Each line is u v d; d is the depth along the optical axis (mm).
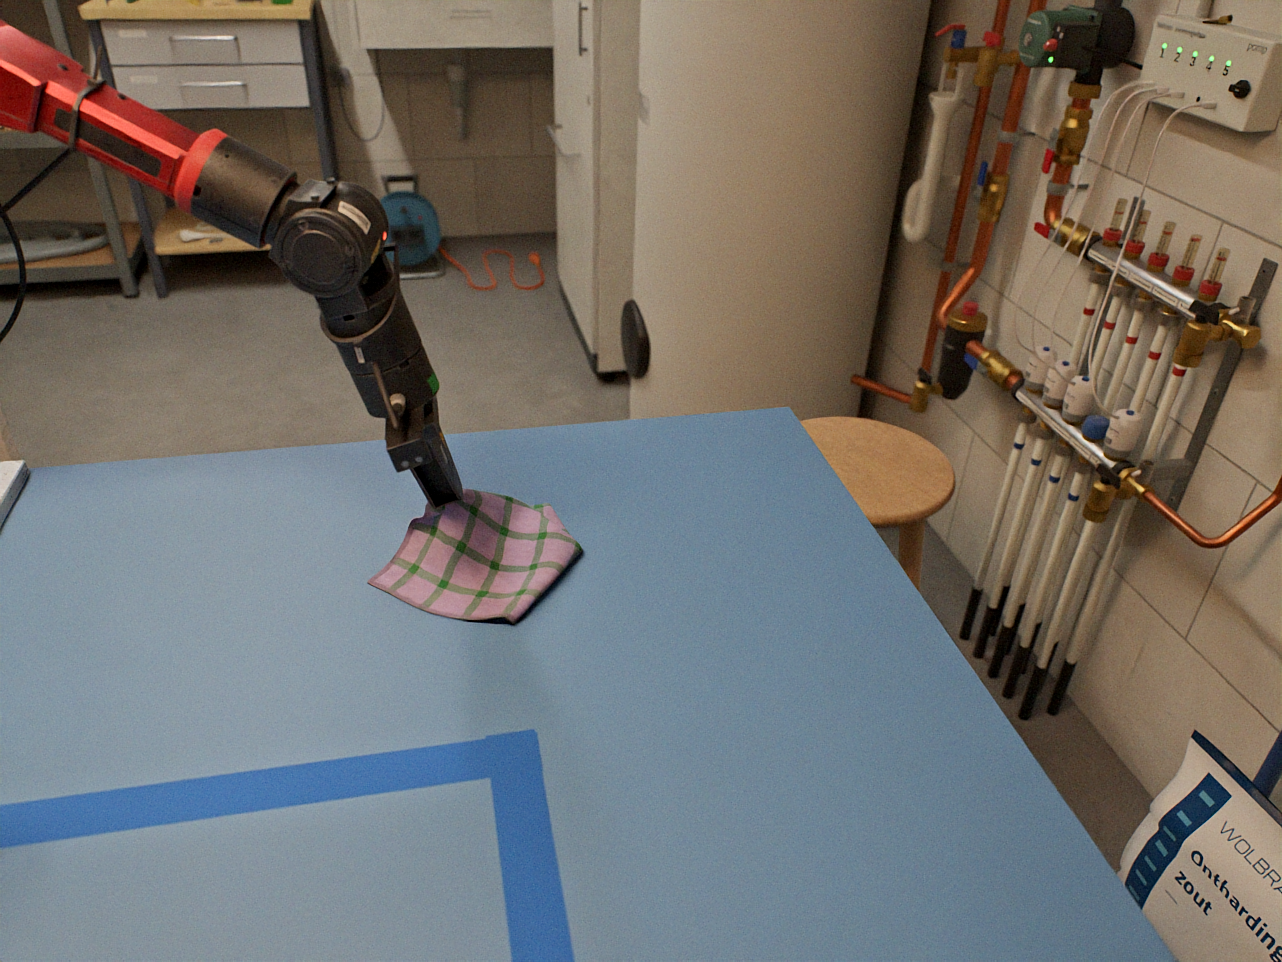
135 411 2647
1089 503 1448
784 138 1870
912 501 1535
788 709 689
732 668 722
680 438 995
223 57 2927
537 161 3768
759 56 1799
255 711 673
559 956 533
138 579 786
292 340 3038
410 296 3351
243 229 644
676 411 2274
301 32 2938
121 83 2904
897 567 828
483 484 915
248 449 2503
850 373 2254
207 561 808
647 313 2235
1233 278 1390
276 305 3255
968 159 1881
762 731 671
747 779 637
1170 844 1210
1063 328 1763
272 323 3137
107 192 3076
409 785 625
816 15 1753
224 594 774
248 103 3009
